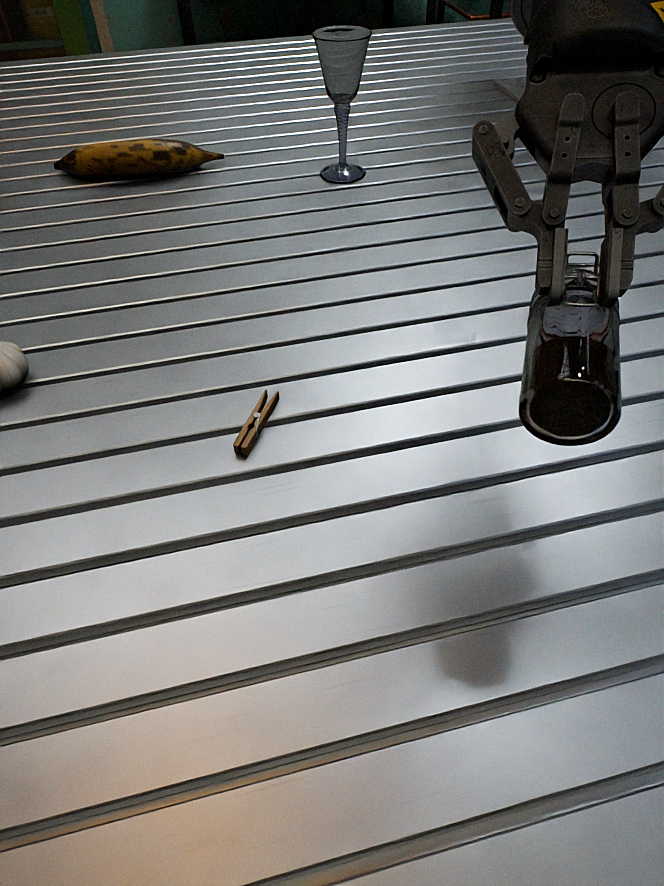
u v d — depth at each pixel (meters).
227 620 0.407
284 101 1.122
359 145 0.966
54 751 0.352
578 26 0.319
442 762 0.344
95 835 0.323
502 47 1.330
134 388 0.572
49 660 0.390
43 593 0.424
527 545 0.443
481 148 0.346
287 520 0.466
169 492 0.493
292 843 0.319
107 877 0.310
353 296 0.671
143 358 0.603
